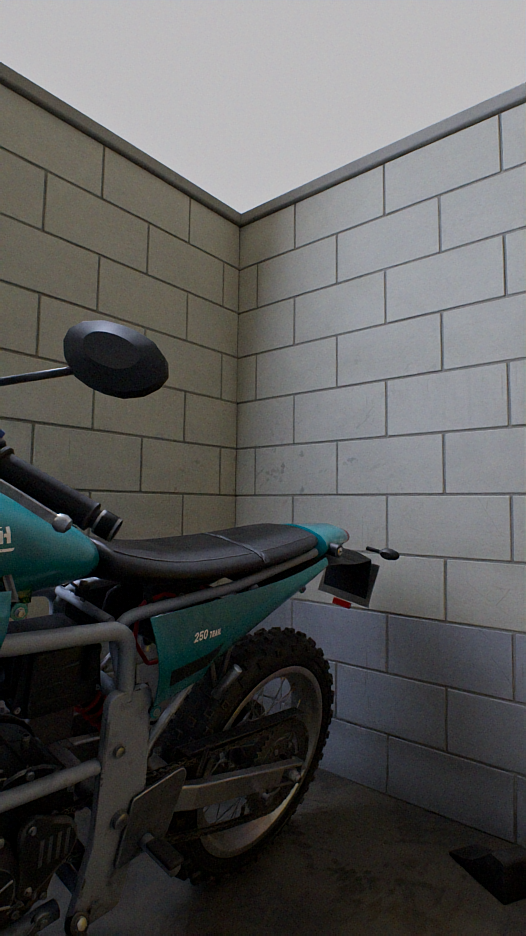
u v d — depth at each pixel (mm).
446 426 1664
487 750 1521
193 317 2081
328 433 1952
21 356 1538
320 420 1979
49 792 763
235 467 2237
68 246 1667
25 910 836
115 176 1815
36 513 462
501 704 1505
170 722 1172
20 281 1543
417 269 1760
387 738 1730
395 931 1152
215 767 1279
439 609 1641
